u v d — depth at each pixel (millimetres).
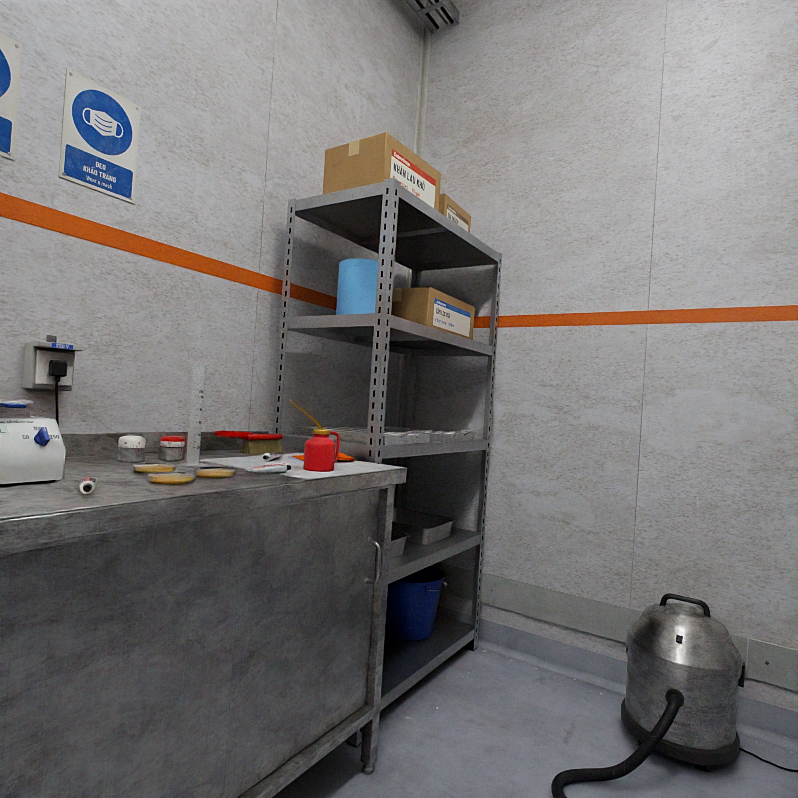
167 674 989
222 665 1095
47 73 1339
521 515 2402
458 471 2580
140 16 1529
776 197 1936
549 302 2373
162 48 1589
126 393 1550
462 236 2118
